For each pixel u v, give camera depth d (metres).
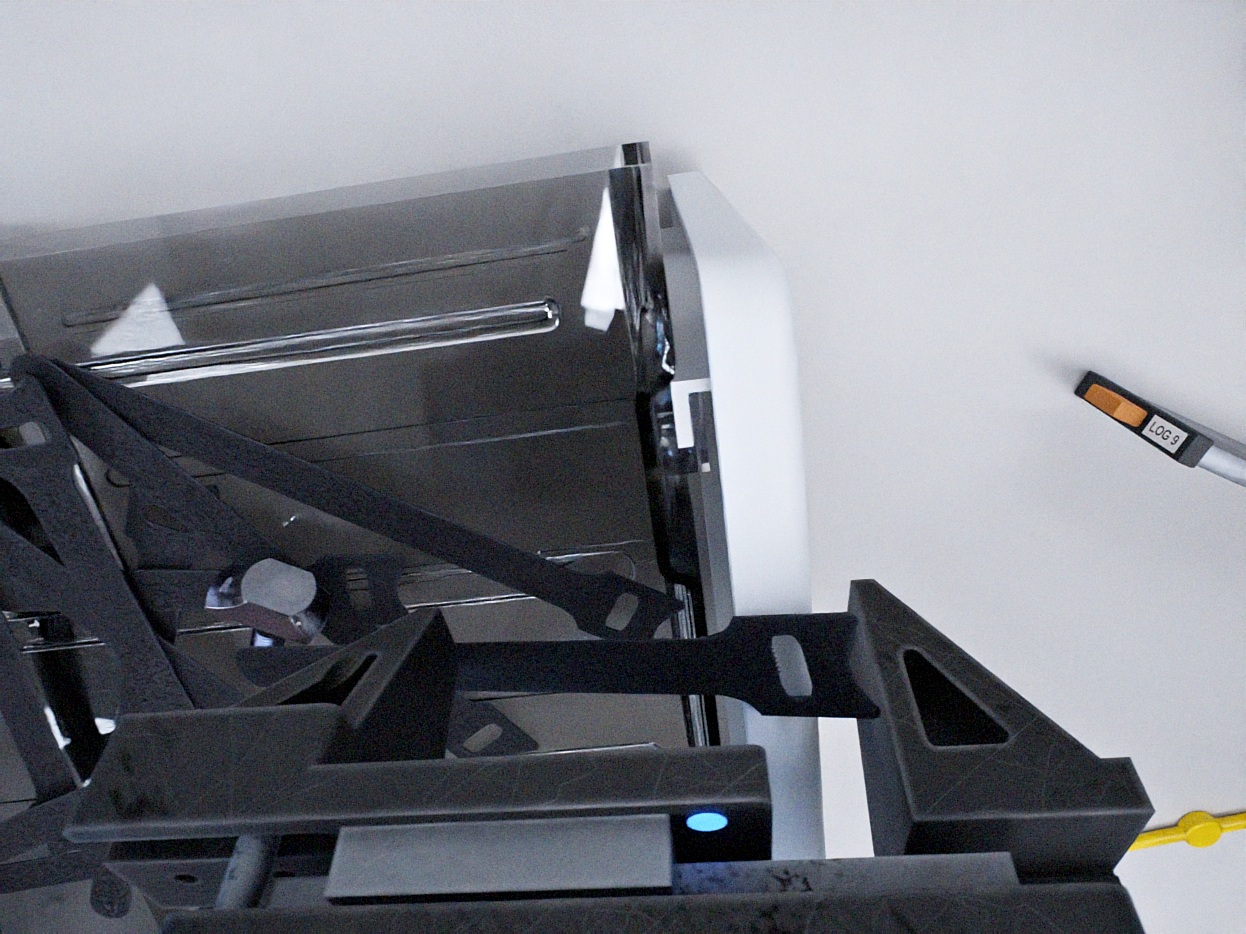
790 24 0.271
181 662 0.207
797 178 0.291
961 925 0.082
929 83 0.277
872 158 0.288
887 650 0.136
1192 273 0.300
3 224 0.306
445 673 0.156
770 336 0.119
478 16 0.273
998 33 0.271
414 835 0.099
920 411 0.325
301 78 0.282
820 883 0.094
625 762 0.099
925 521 0.345
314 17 0.275
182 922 0.092
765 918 0.085
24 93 0.287
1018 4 0.267
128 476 0.188
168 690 0.209
